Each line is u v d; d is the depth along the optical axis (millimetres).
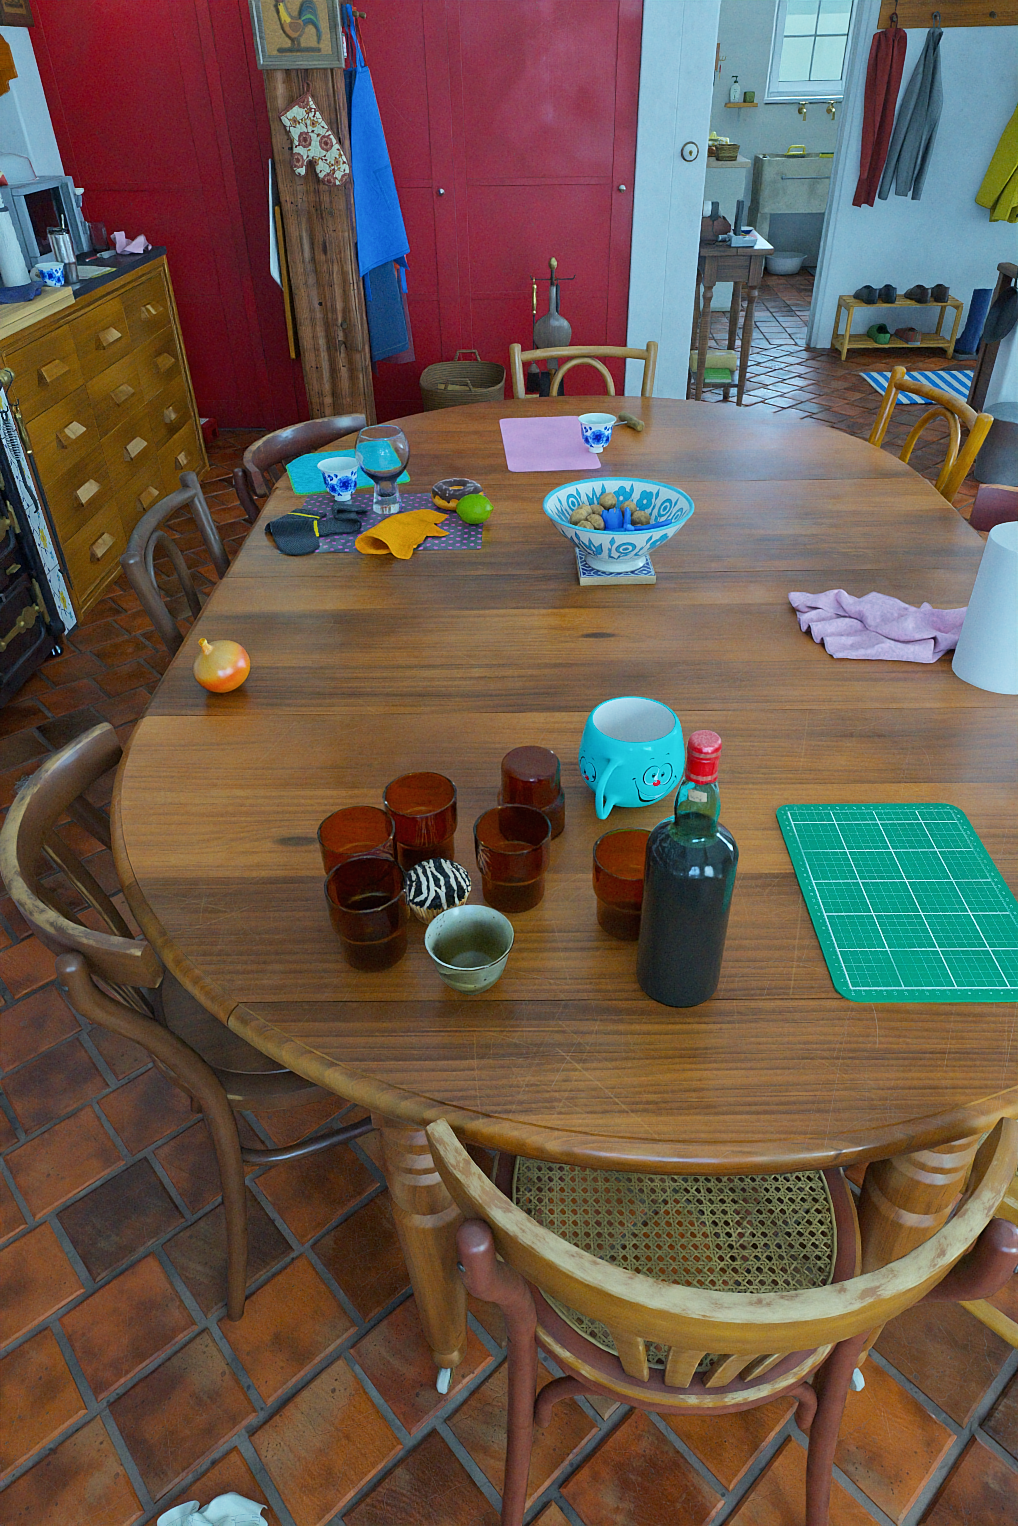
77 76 4080
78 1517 1244
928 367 5644
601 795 1070
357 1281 1473
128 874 1094
